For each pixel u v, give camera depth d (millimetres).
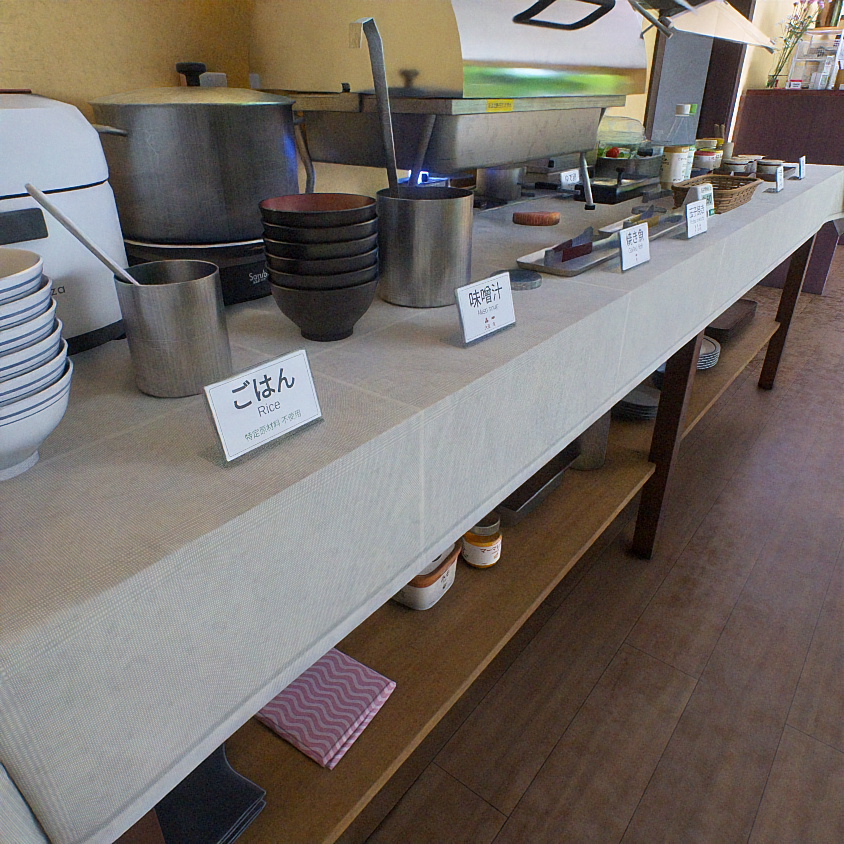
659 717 1142
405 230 696
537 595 1051
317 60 911
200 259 703
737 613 1368
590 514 1250
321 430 473
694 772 1050
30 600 312
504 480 659
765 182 1711
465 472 588
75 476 417
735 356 1985
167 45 981
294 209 641
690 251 989
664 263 922
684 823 977
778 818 984
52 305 398
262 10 942
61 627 306
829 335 2902
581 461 1383
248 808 719
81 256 551
